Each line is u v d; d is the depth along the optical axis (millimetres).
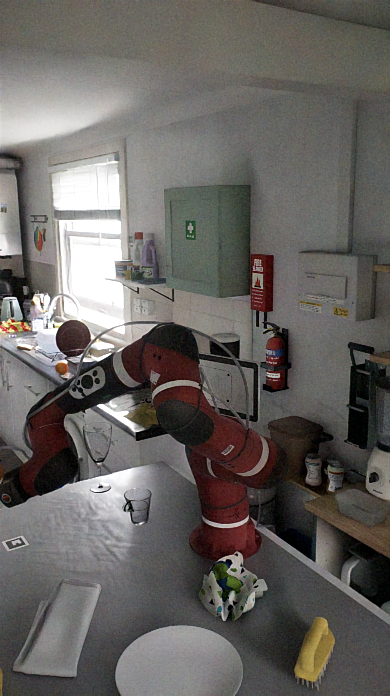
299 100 2380
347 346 2333
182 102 2994
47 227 5060
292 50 1656
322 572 1586
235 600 1443
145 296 3696
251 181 2698
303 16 1655
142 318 3770
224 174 2862
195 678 1217
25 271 5718
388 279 2125
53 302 4855
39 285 5415
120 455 2807
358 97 1933
